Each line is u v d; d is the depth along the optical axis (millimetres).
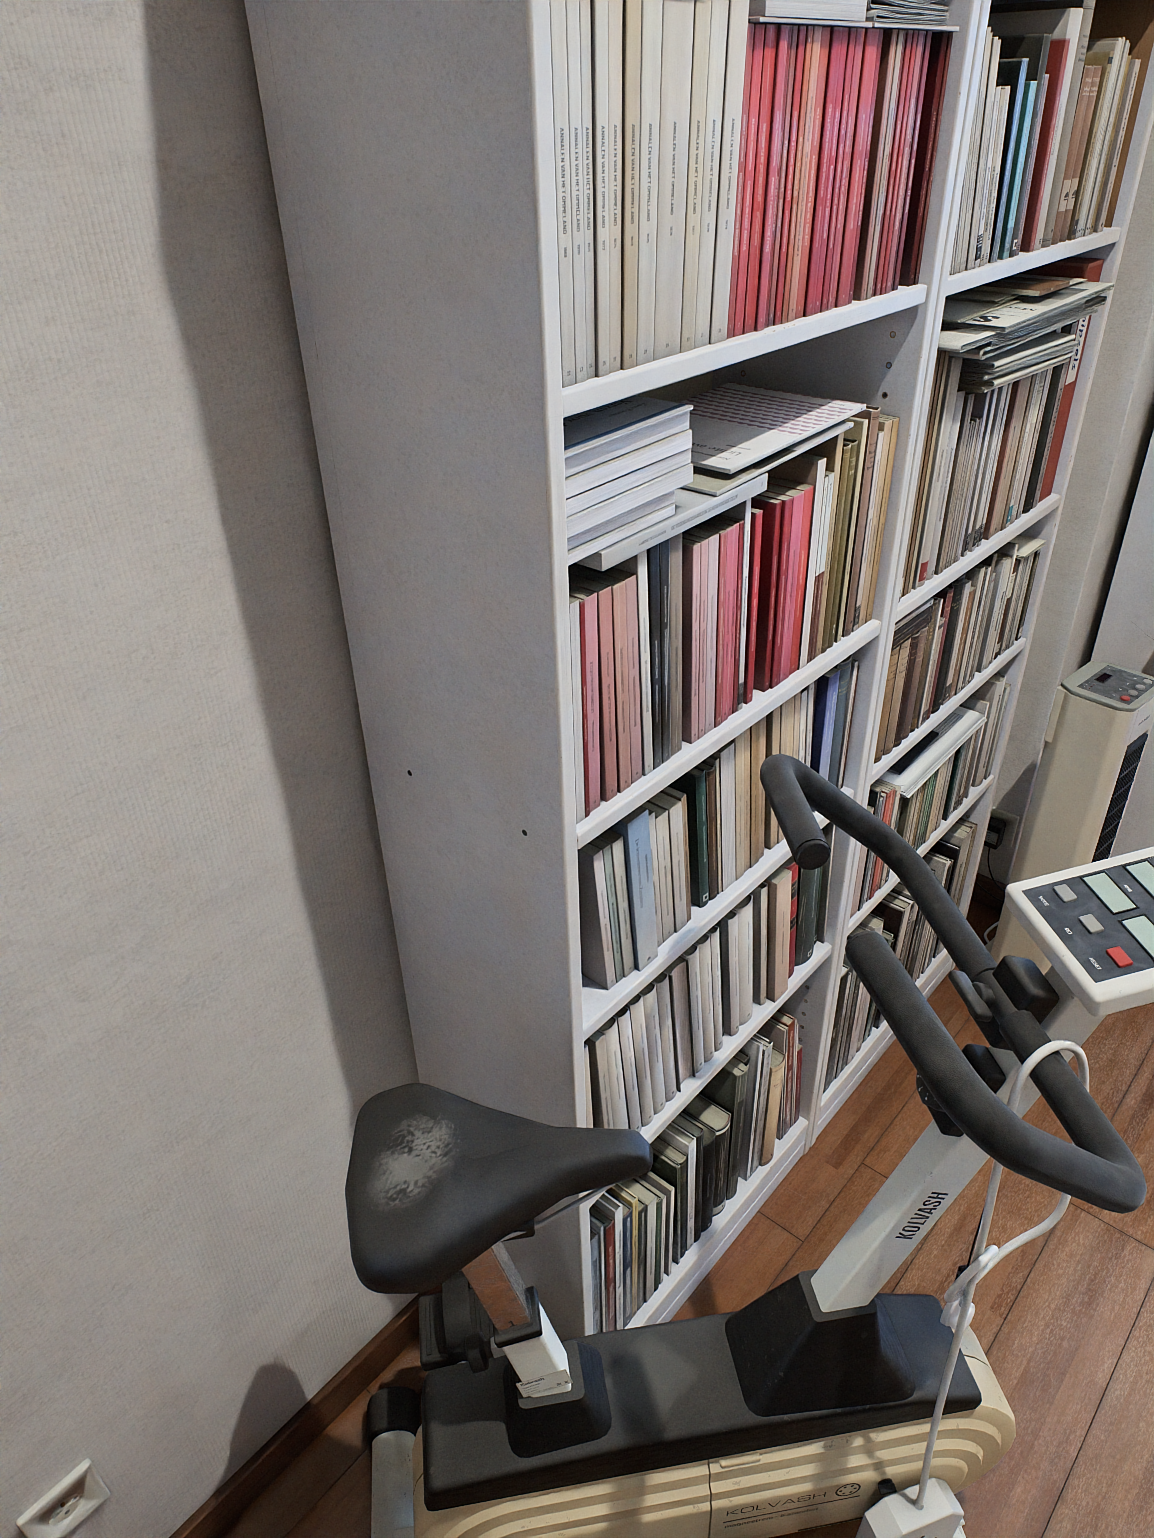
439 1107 951
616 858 1039
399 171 715
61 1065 963
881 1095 1982
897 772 1646
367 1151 921
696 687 1032
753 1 771
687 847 1150
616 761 974
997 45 1040
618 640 902
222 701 959
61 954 923
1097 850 1945
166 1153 1101
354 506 916
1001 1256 1023
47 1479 1134
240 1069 1141
